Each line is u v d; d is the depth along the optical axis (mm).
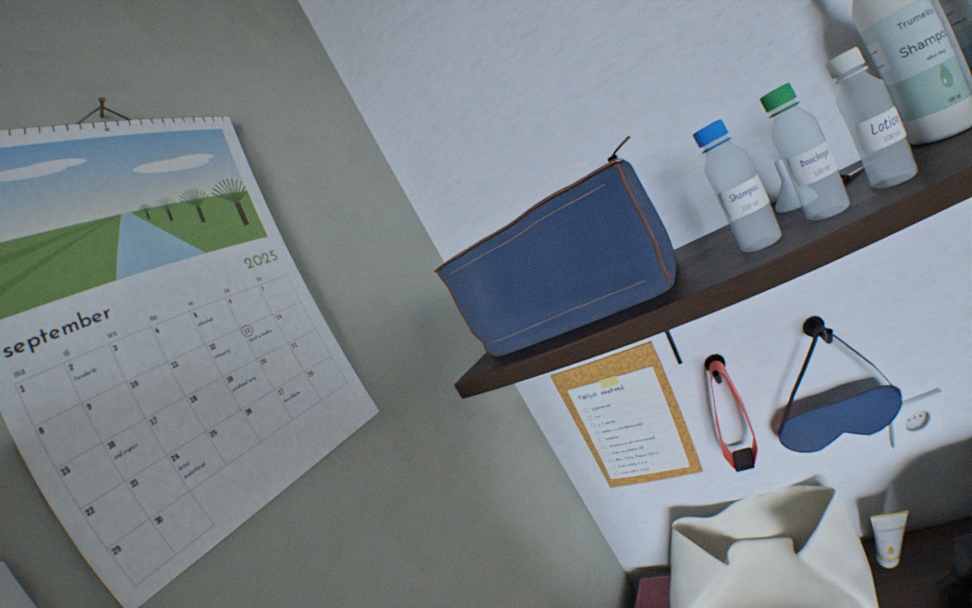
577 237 308
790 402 367
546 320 355
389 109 544
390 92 532
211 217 300
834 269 322
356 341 406
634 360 492
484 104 470
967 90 138
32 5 169
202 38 349
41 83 179
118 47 249
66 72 200
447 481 422
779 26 263
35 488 126
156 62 288
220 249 299
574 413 573
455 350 535
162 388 218
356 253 456
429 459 417
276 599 220
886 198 164
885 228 159
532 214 325
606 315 327
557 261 326
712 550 483
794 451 377
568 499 606
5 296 138
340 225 451
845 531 315
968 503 263
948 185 126
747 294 227
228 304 289
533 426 612
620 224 285
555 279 335
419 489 386
